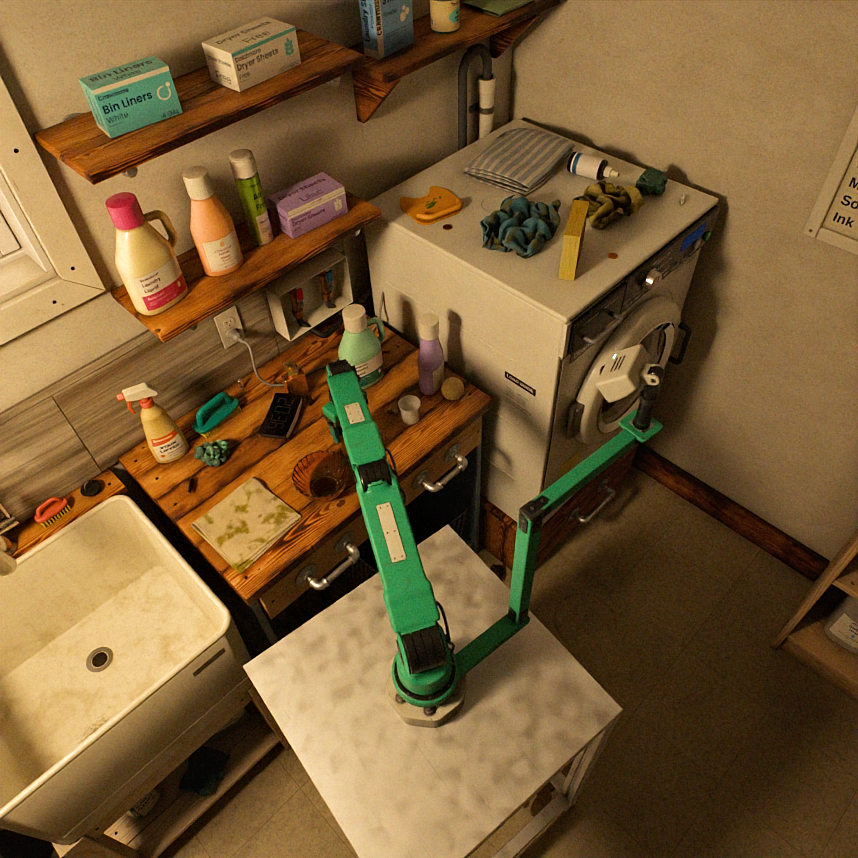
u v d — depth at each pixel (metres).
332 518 1.740
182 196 1.640
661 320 1.951
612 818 2.078
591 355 1.859
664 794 2.114
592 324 1.712
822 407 2.117
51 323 1.573
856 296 1.849
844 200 1.726
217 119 1.348
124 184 1.525
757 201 1.897
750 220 1.943
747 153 1.842
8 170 1.328
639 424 1.283
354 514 1.760
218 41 1.404
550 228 1.823
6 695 1.836
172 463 1.876
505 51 2.172
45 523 1.784
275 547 1.692
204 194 1.502
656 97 1.937
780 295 2.006
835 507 2.297
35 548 1.738
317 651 1.562
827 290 1.897
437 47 1.727
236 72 1.390
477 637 1.476
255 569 1.655
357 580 2.409
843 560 1.937
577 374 1.859
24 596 1.782
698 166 1.963
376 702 1.483
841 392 2.042
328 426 1.939
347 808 1.353
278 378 2.071
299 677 1.525
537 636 1.564
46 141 1.315
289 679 1.523
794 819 2.058
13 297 1.482
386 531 1.360
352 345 1.903
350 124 1.886
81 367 1.682
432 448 1.876
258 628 1.863
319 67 1.484
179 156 1.582
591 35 1.972
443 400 1.986
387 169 2.074
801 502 2.390
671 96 1.904
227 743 2.148
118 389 1.785
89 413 1.760
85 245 1.534
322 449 1.886
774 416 2.266
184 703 1.623
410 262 1.954
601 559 2.642
